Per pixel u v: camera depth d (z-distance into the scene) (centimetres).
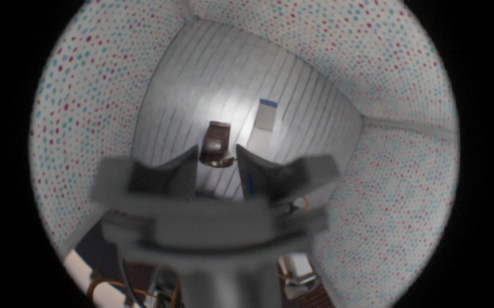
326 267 37.1
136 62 25.5
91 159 19.3
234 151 50.2
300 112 49.5
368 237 27.5
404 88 14.0
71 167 10.0
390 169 30.8
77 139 12.1
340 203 54.5
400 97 18.6
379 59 15.8
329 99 49.5
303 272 21.5
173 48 37.0
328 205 62.3
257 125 46.3
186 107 44.6
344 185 57.2
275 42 40.5
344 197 53.7
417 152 16.1
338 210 53.5
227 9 26.9
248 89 45.3
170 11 21.2
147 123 43.2
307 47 34.5
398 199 21.3
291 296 17.2
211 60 40.9
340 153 56.9
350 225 41.1
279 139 51.1
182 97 43.1
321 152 55.7
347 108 51.6
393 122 31.2
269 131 47.9
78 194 12.1
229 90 44.7
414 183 15.0
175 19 27.0
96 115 18.2
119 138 33.4
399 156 26.9
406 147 23.2
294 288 17.6
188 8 25.2
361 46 17.6
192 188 10.6
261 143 50.1
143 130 43.6
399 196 21.4
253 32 38.6
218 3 23.8
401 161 25.2
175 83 41.6
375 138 44.3
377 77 22.8
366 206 37.6
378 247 19.3
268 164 8.0
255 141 49.6
